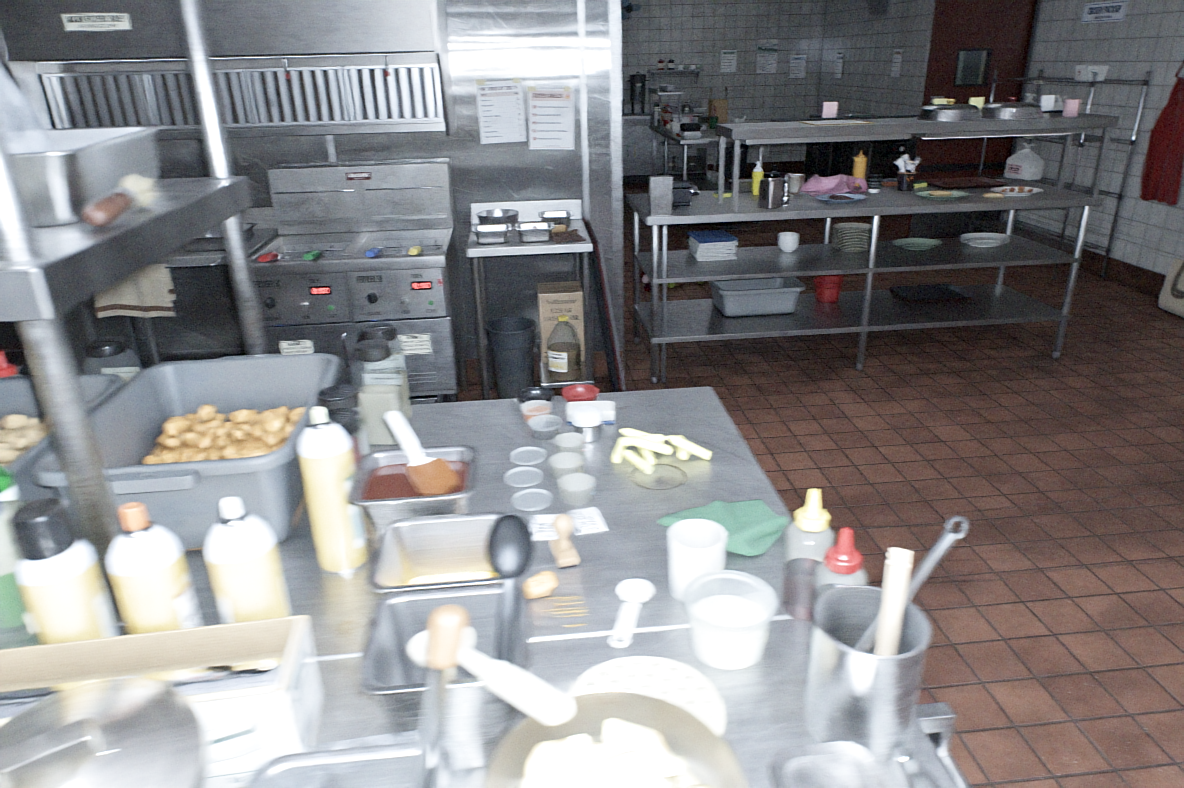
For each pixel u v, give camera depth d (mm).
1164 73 5416
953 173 7179
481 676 777
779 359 4601
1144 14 5555
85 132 1469
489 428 1687
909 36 8818
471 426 1699
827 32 11067
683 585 1121
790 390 4174
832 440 3624
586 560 1235
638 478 1472
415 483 1115
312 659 942
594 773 683
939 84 6866
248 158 3796
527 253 3485
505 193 3981
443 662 671
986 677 2236
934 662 2295
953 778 852
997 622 2449
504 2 3654
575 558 1214
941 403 3976
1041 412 3850
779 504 1375
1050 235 6681
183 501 1229
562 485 1454
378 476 1180
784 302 4481
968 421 3776
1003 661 2293
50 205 1071
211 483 1219
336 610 1136
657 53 11075
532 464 1533
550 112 3855
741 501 1378
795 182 4405
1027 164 6495
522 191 3986
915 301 4630
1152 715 2095
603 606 1131
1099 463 3367
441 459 1167
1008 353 4605
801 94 11486
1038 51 6689
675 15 10914
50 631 897
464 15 3658
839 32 10668
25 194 1058
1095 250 6169
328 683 1002
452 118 3637
